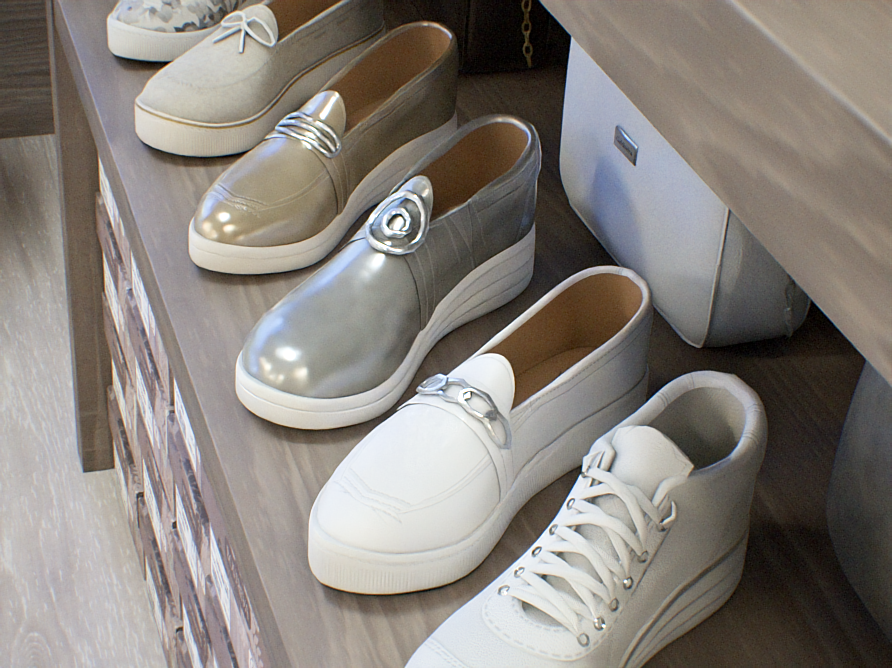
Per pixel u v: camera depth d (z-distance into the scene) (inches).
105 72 56.19
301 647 34.66
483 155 46.05
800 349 44.76
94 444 73.21
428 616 35.62
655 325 45.33
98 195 66.35
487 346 39.25
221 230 45.15
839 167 12.12
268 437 40.38
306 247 46.33
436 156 44.66
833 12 13.26
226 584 45.92
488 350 39.27
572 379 38.32
